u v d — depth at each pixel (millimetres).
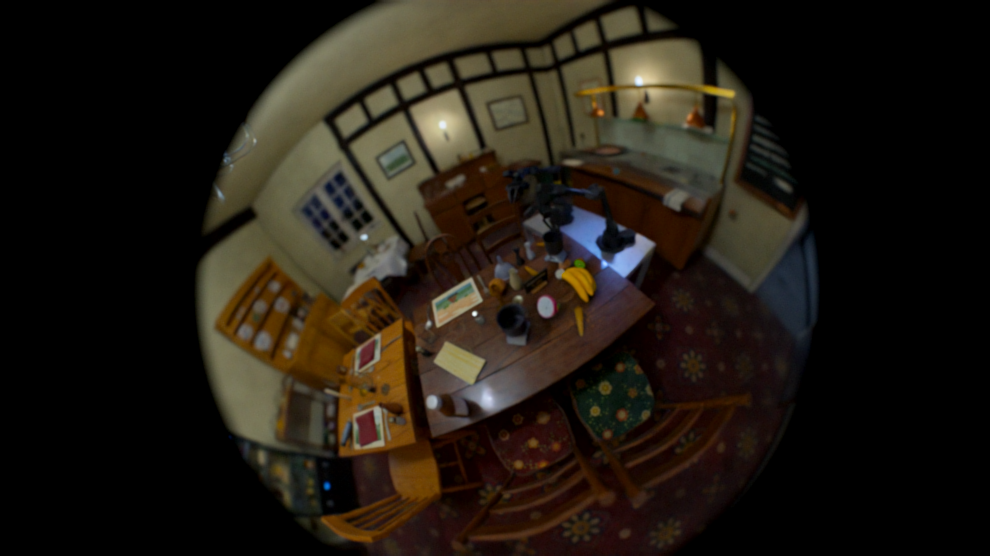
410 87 1211
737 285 944
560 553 341
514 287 864
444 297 1014
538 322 744
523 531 171
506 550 418
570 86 1519
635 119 1106
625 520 391
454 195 2124
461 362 717
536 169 887
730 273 1036
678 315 1125
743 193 588
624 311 644
